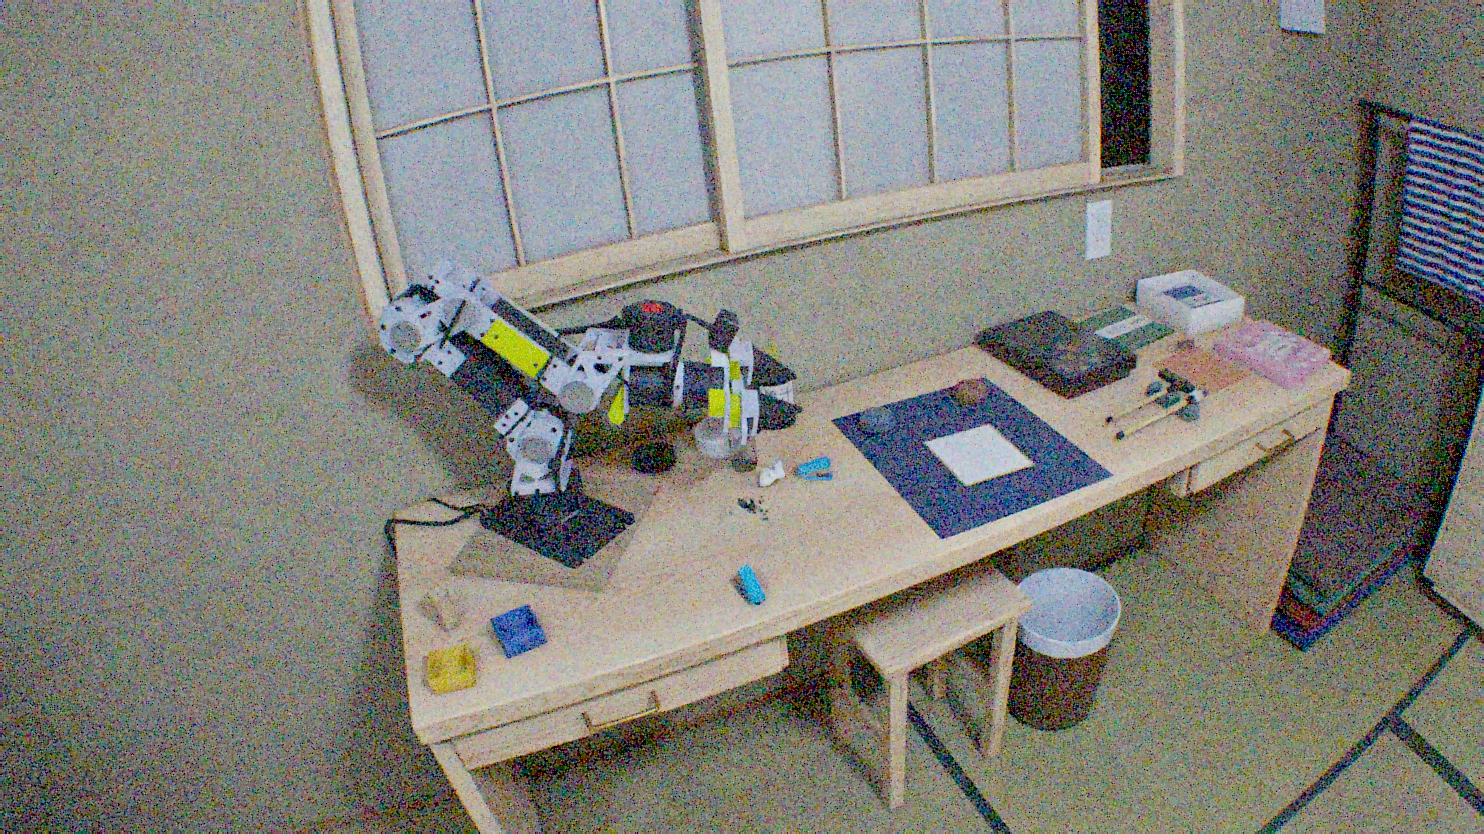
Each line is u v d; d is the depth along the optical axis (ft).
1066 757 5.169
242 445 3.792
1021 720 5.481
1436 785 4.030
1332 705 4.969
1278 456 5.242
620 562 3.765
